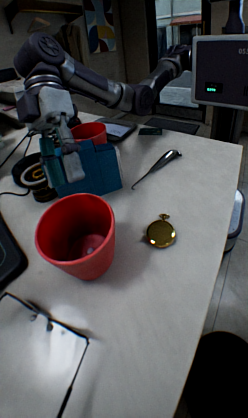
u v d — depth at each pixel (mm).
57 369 126
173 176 401
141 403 104
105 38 2423
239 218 887
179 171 415
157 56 2655
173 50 643
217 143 512
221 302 709
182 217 298
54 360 133
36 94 239
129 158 483
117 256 242
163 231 265
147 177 406
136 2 2352
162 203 332
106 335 154
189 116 2772
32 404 101
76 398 107
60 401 105
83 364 131
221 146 495
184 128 2530
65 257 228
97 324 164
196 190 354
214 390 432
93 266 178
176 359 132
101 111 2702
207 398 415
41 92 232
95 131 506
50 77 252
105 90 393
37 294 192
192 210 309
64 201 241
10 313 169
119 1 2488
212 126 898
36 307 178
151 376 121
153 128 641
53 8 1618
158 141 554
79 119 737
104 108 2747
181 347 140
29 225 296
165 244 246
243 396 374
